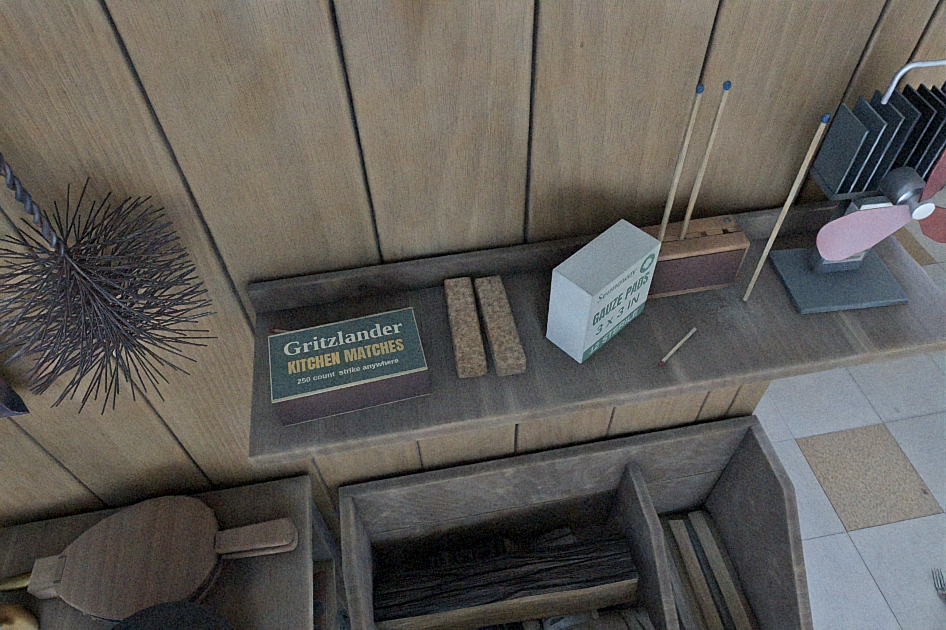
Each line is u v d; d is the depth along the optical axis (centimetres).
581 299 48.9
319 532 90.8
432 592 92.4
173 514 77.6
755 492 94.2
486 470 89.7
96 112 43.8
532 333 56.5
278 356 51.1
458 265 58.7
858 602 128.7
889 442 151.2
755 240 63.3
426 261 58.4
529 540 112.0
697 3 45.5
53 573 73.4
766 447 90.7
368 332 52.4
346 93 46.2
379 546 102.3
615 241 51.4
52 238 40.4
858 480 145.3
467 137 50.6
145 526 76.7
